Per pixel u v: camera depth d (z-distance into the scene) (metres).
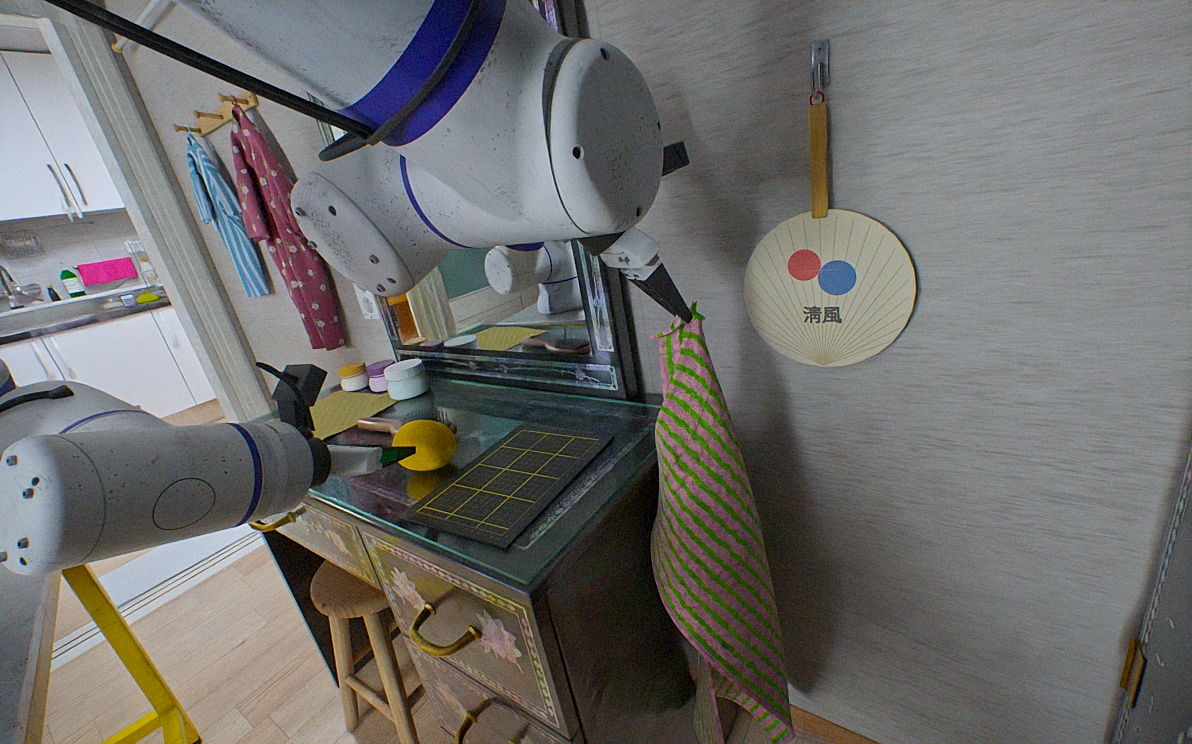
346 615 0.903
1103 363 0.513
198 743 1.149
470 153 0.237
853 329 0.614
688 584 0.586
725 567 0.582
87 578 0.981
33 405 0.446
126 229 3.373
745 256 0.679
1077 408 0.539
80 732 1.243
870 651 0.808
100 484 0.357
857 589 0.778
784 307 0.651
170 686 1.330
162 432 0.416
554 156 0.242
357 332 1.352
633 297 0.807
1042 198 0.492
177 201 1.628
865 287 0.589
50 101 2.870
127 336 2.961
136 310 2.975
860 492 0.715
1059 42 0.447
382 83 0.201
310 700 1.217
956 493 0.642
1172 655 0.450
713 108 0.631
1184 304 0.465
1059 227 0.493
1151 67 0.424
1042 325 0.529
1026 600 0.643
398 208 0.328
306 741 1.119
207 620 1.547
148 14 1.261
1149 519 0.540
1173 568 0.460
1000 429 0.587
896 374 0.628
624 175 0.273
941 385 0.605
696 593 0.585
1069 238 0.492
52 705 1.338
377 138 0.222
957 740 0.779
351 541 0.710
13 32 2.584
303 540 0.843
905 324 0.602
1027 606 0.645
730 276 0.702
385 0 0.181
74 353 2.787
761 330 0.681
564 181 0.248
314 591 0.953
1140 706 0.511
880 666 0.808
